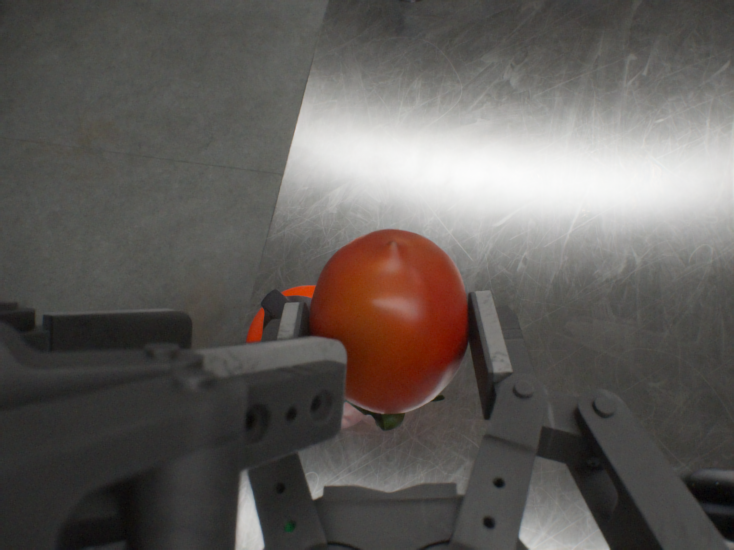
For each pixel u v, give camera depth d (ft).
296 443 0.292
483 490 0.341
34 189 5.319
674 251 1.644
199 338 4.672
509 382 0.430
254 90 5.647
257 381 0.269
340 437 1.488
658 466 0.358
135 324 0.438
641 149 1.782
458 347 0.503
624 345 1.545
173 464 0.171
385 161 1.812
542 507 1.400
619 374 1.516
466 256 1.670
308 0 6.083
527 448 0.369
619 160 1.770
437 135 1.840
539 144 1.808
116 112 5.624
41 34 6.077
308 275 1.672
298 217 1.749
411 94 1.910
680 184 1.727
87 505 0.220
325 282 0.501
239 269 4.897
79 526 0.210
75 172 5.371
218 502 0.178
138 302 4.824
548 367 1.532
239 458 0.188
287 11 6.036
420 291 0.464
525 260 1.656
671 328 1.557
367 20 2.047
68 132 5.557
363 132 1.859
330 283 0.492
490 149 1.810
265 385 0.270
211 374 0.189
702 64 1.896
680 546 0.317
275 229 1.736
